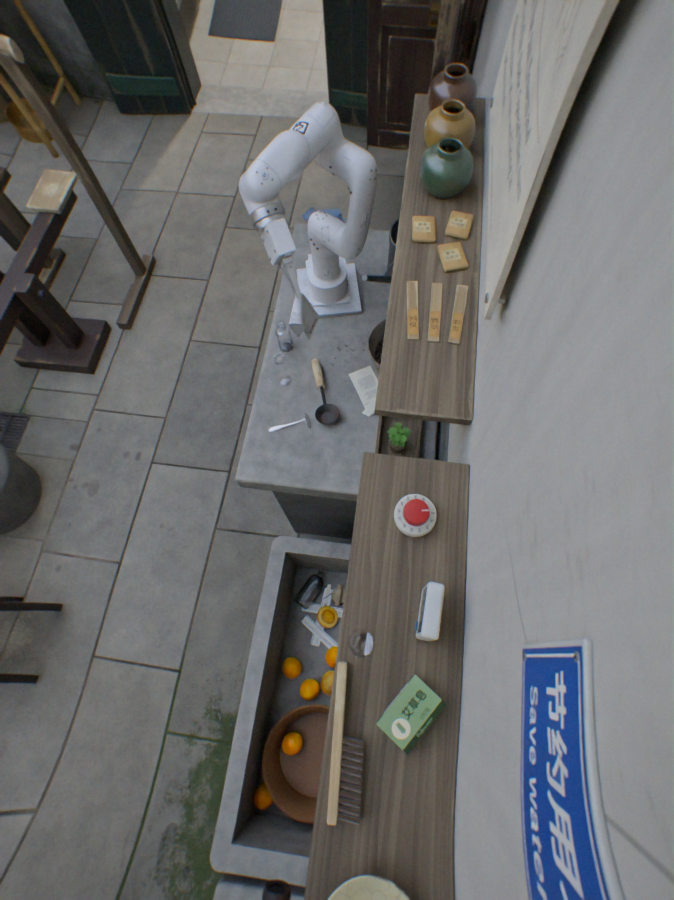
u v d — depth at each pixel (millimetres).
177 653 1894
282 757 1582
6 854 1691
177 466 2204
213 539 2070
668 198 289
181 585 1995
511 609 516
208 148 3031
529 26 650
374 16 2392
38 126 2885
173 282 2613
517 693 462
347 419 1403
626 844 269
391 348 936
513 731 459
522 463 536
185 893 1620
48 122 1842
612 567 308
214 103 3198
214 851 1285
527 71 611
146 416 2307
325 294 1499
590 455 361
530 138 546
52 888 1654
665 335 275
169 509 2122
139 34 2812
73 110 3189
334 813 634
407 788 667
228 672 1865
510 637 508
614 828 278
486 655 598
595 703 306
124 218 2811
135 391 2357
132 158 3014
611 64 419
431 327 947
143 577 2011
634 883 267
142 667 1878
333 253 1391
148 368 2406
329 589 1787
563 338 450
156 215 2812
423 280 998
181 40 2986
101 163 3003
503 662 522
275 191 1016
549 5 562
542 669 389
